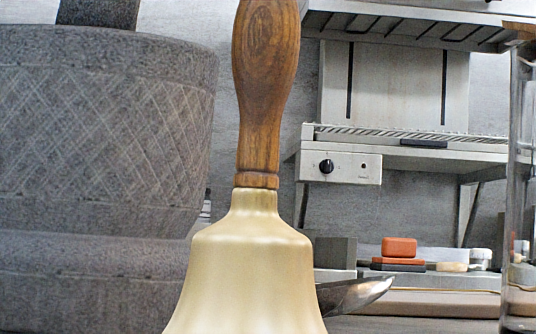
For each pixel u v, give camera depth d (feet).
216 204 10.143
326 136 8.574
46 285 1.646
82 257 1.661
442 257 9.974
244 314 1.222
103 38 1.663
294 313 1.242
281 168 10.208
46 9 10.127
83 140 1.657
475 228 10.315
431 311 2.642
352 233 10.223
